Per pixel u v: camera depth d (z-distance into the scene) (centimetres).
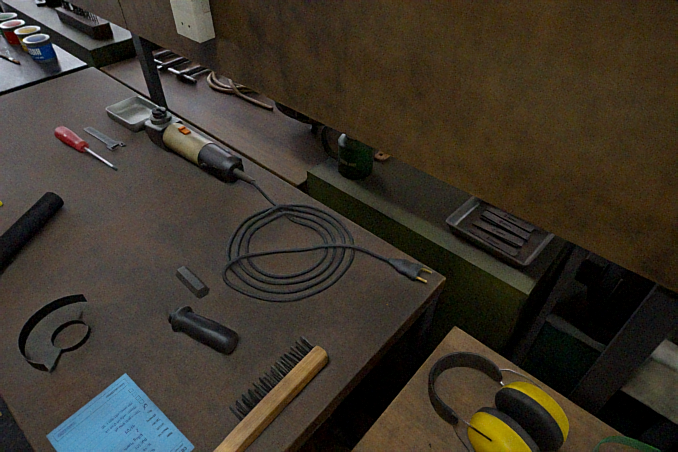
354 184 89.1
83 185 88.0
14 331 63.4
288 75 72.8
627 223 47.7
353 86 64.3
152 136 96.6
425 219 81.6
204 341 59.9
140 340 62.5
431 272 70.7
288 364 57.5
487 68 49.3
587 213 50.2
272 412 52.9
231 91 127.2
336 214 82.4
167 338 62.7
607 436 63.1
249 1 69.9
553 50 43.8
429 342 94.7
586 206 49.8
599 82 42.5
